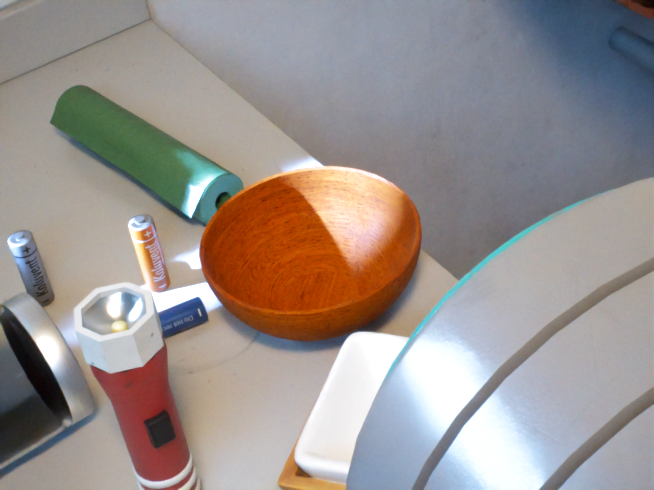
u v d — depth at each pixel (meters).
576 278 0.167
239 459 0.665
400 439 0.175
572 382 0.159
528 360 0.164
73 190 0.856
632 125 1.425
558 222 0.175
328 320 0.666
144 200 0.837
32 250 0.747
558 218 0.176
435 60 1.215
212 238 0.724
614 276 0.166
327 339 0.721
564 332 0.163
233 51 1.085
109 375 0.553
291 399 0.691
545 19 1.267
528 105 1.317
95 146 0.852
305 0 1.099
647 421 0.151
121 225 0.821
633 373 0.155
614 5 1.311
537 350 0.164
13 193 0.862
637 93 1.401
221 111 0.901
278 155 0.854
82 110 0.864
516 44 1.263
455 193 1.324
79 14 0.970
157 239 0.749
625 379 0.155
